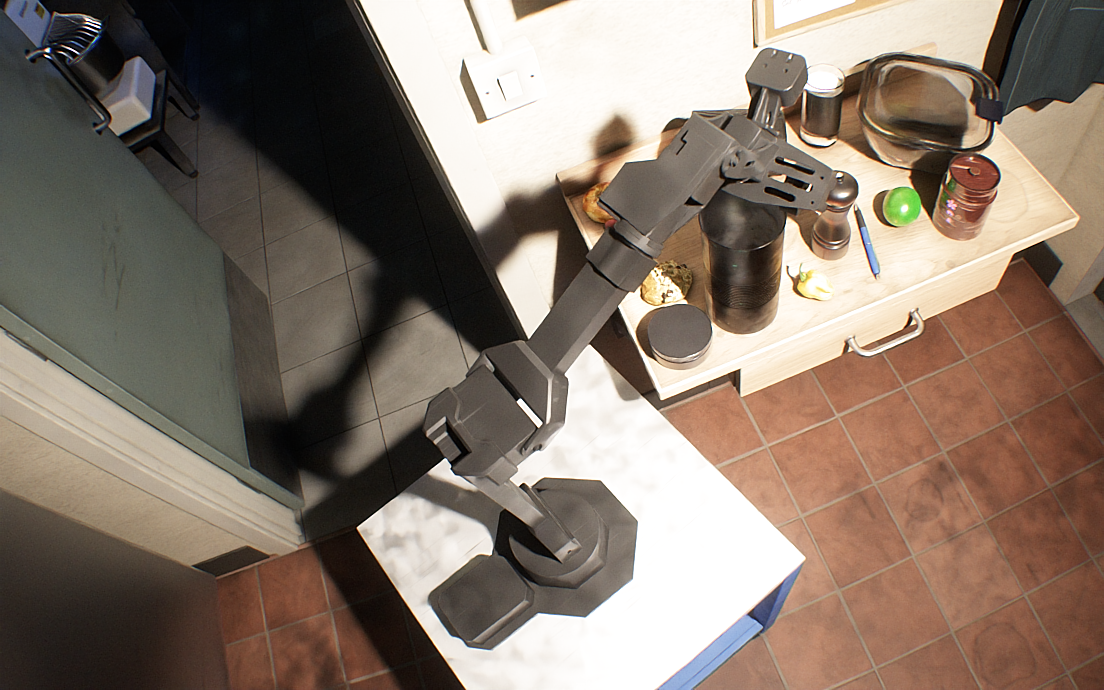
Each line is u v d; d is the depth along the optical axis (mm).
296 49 3245
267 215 2691
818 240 971
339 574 1926
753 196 663
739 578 960
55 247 1305
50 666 1145
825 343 1002
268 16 3494
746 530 989
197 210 2820
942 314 1893
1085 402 1675
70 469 1353
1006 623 1486
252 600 1942
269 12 3515
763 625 1426
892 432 1774
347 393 2205
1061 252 1736
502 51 884
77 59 2511
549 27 899
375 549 1098
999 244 943
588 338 633
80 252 1393
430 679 1738
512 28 884
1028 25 1001
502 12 860
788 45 1035
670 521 1021
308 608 1896
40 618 1173
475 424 657
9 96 1299
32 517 1260
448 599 981
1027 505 1599
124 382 1386
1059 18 1007
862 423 1805
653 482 1054
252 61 3297
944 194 919
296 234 2598
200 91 3287
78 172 1491
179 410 1567
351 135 2803
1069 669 1401
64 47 2330
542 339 645
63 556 1303
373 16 793
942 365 1824
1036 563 1530
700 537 1000
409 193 2560
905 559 1620
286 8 3488
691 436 1899
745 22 977
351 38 3170
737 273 839
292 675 1810
